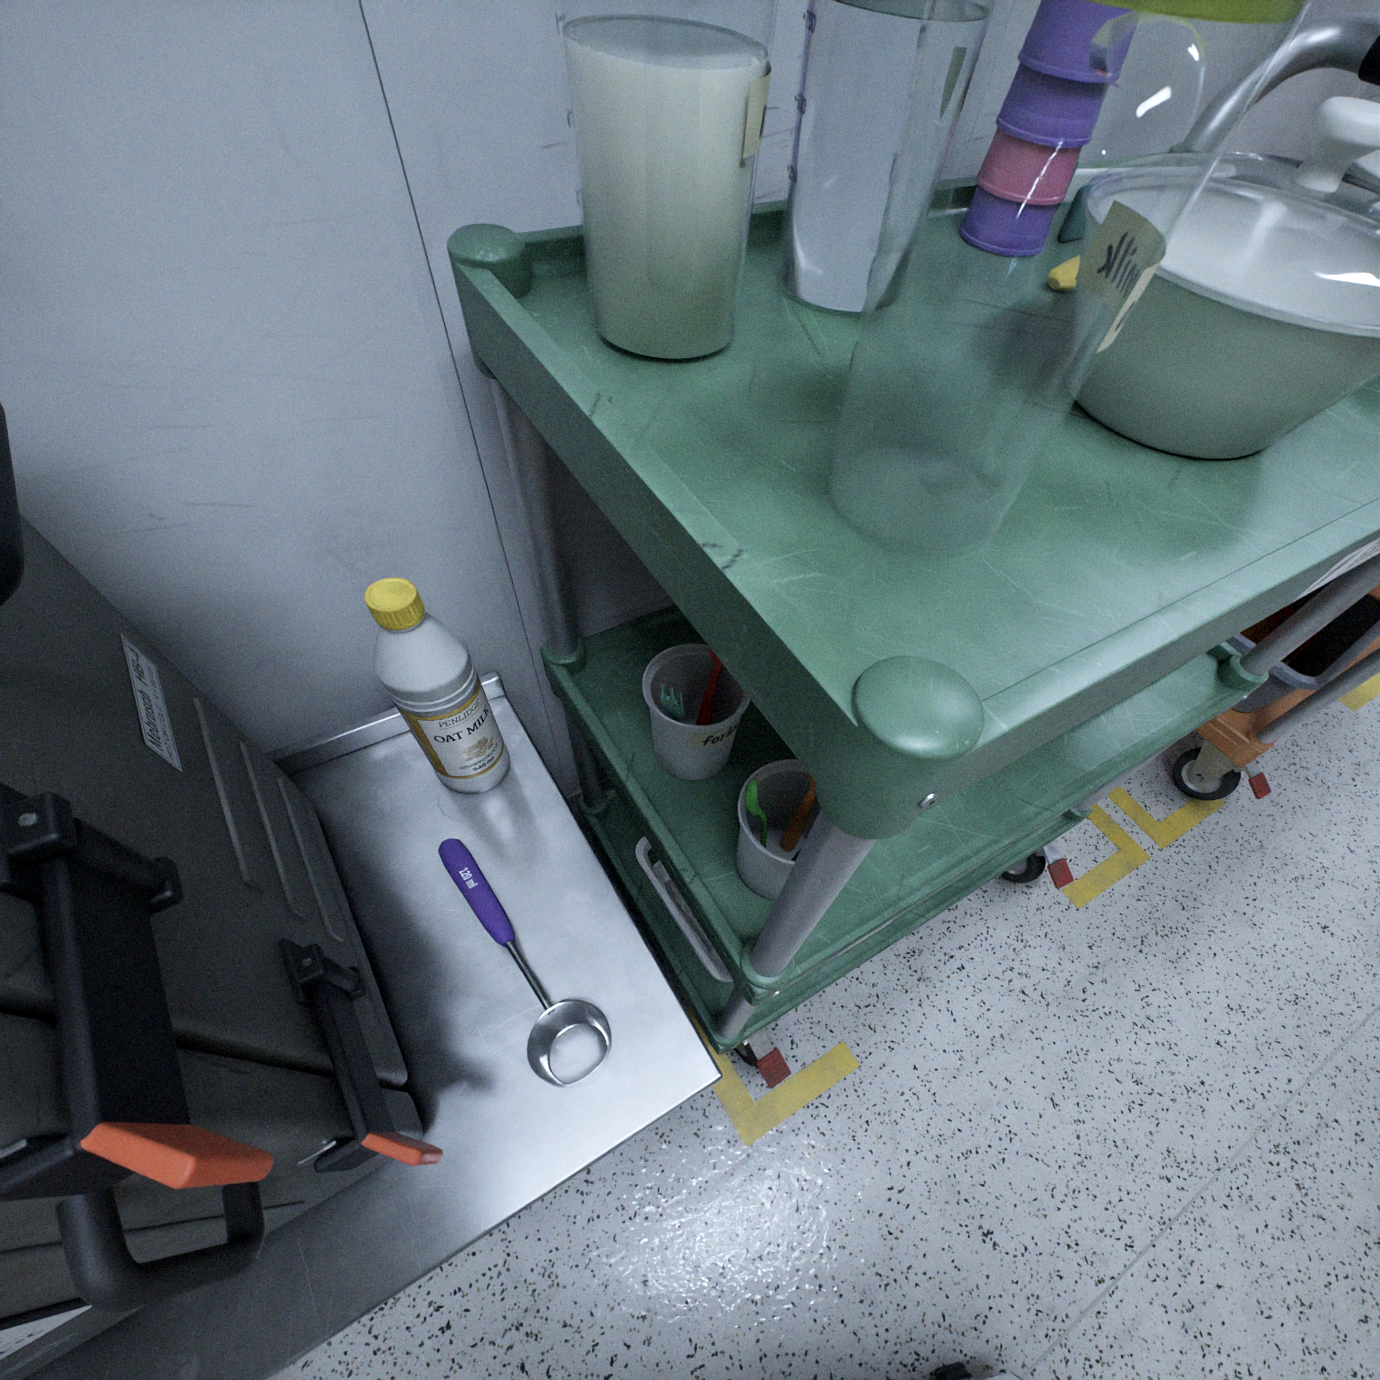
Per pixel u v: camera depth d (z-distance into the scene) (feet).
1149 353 1.020
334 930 1.573
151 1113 0.655
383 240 1.302
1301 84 2.272
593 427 0.969
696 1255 2.864
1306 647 4.341
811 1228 2.953
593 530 2.160
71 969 0.654
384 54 1.113
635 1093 1.697
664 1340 2.703
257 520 1.586
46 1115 0.595
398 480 1.691
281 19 1.028
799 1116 3.193
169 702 1.308
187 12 0.978
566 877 1.999
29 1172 0.565
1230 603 0.859
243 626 1.779
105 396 1.265
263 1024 1.045
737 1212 2.961
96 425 1.292
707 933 1.854
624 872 3.031
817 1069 3.313
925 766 0.680
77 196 1.058
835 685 0.724
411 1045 1.713
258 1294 1.424
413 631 1.553
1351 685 3.289
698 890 1.798
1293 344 0.907
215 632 1.750
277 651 1.892
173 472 1.420
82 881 0.725
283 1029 1.102
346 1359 2.590
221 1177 0.616
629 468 0.920
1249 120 2.276
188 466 1.426
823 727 0.762
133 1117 0.630
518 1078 1.693
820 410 1.128
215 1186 0.958
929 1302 2.846
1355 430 1.255
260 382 1.377
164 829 1.041
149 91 1.016
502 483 1.853
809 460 1.045
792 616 0.776
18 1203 0.658
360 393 1.491
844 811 0.813
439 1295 2.719
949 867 1.951
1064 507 1.035
